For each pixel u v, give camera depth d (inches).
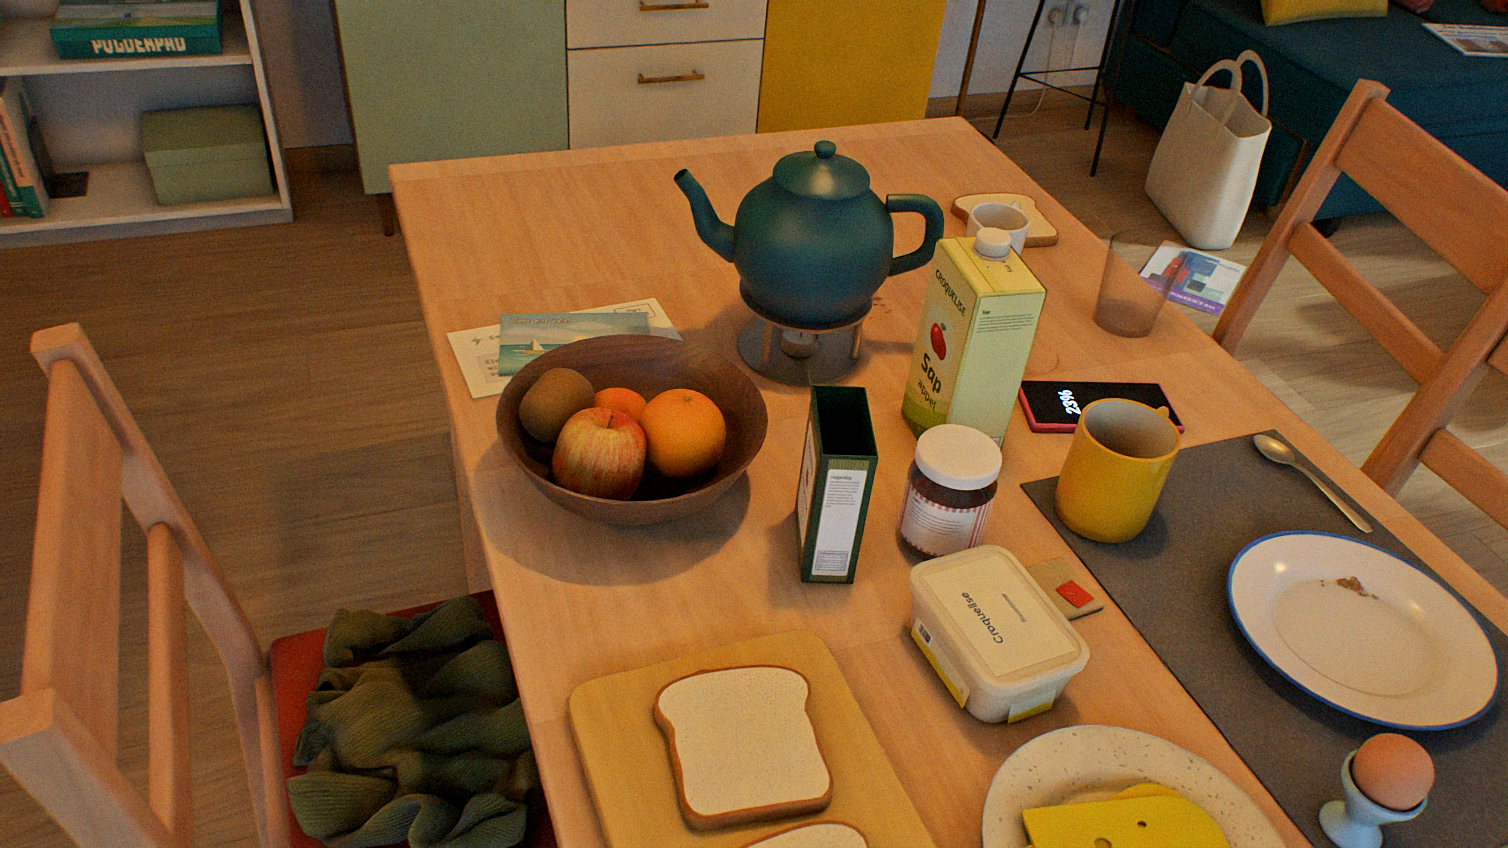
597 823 28.80
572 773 29.86
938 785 30.42
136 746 62.82
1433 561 38.73
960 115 127.46
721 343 45.42
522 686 31.91
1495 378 101.46
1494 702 33.02
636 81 102.21
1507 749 32.70
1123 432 38.67
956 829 29.45
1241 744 32.09
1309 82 110.76
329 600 71.77
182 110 104.03
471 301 46.36
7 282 95.50
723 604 34.78
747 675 31.33
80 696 27.82
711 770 28.92
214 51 93.93
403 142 98.45
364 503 78.63
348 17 90.59
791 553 36.68
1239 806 29.83
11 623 68.60
